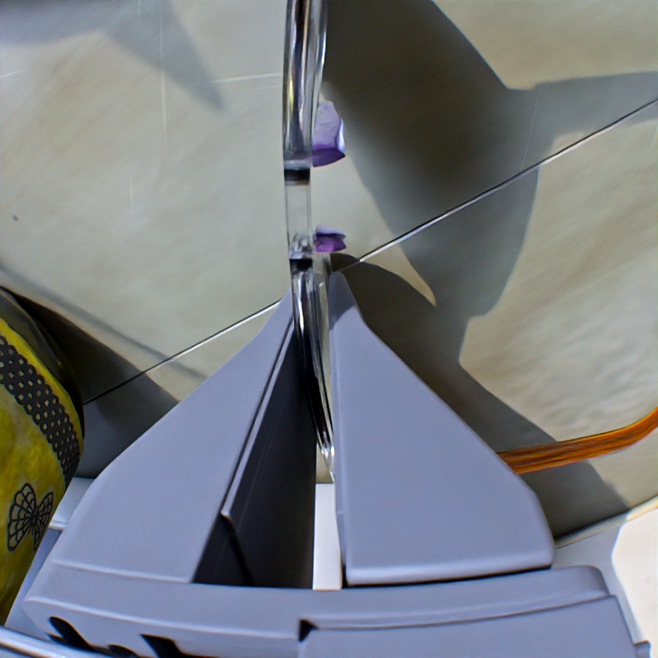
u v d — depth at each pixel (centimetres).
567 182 10.4
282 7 9.2
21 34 9.9
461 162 10.6
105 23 9.6
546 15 8.4
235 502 5.1
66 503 18.6
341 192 11.4
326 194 11.5
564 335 12.9
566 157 10.1
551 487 17.0
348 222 11.8
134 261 13.2
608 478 16.5
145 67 10.2
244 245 12.5
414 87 9.8
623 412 14.4
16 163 11.8
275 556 6.5
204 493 5.2
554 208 10.9
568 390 14.0
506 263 11.9
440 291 12.6
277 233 12.2
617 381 13.6
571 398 14.2
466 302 12.7
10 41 10.0
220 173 11.5
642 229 10.7
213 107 10.6
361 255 12.3
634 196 10.3
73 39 9.9
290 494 7.6
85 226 12.7
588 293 12.0
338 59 9.7
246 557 5.3
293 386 8.4
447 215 11.4
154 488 5.3
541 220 11.1
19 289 14.3
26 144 11.5
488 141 10.2
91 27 9.7
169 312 14.0
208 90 10.4
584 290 12.0
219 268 13.0
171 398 16.1
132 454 6.0
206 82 10.3
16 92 10.7
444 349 13.6
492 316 12.8
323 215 11.8
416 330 13.4
